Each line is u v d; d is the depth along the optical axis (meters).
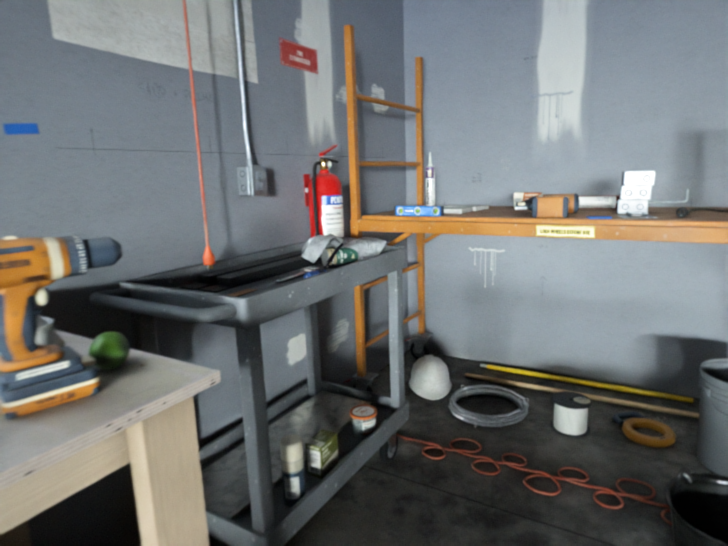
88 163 1.307
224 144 1.709
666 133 2.249
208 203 1.667
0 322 0.604
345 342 2.494
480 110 2.658
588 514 1.606
